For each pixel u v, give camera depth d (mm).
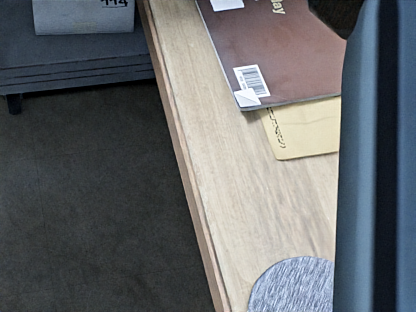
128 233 1636
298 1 748
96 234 1627
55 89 1834
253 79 687
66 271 1573
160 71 705
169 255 1615
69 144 1749
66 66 1618
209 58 712
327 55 711
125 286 1567
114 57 1630
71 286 1556
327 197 638
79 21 1665
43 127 1769
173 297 1563
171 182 1718
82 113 1802
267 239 610
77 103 1817
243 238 609
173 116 671
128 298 1553
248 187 636
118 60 1638
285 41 716
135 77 1692
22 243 1599
